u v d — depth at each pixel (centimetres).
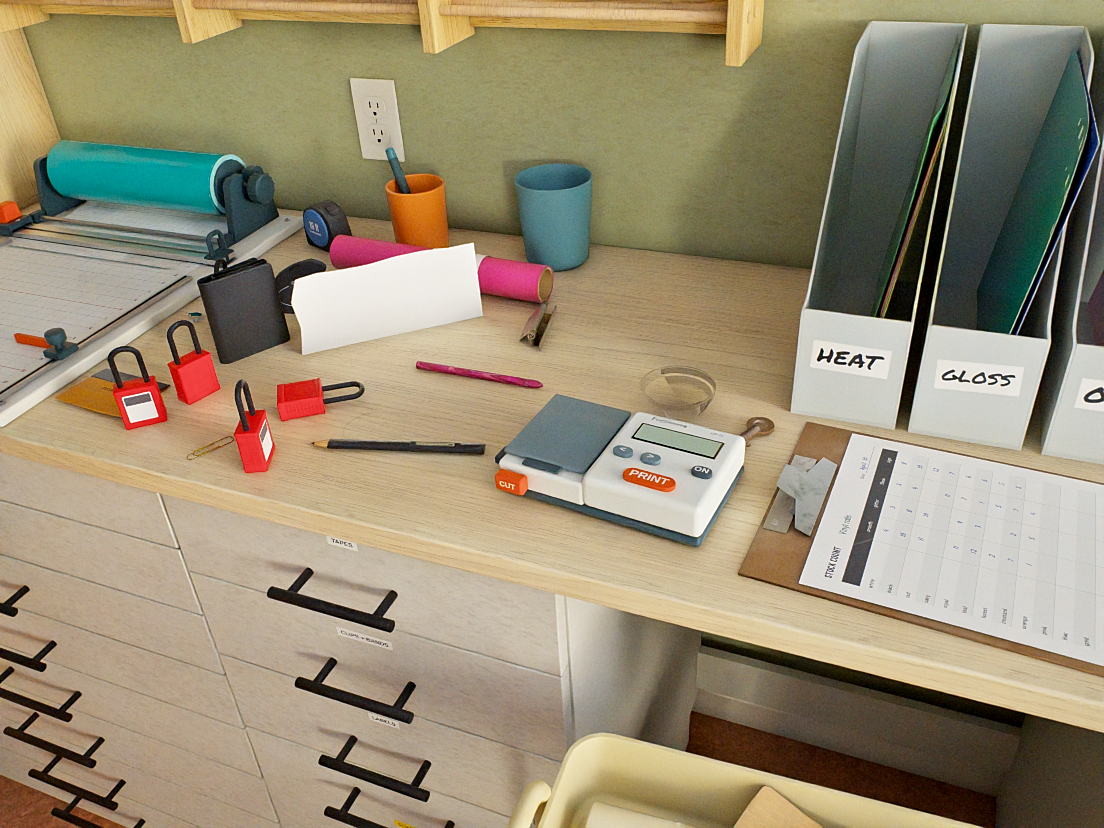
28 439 96.5
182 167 131.4
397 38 124.4
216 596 102.5
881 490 81.7
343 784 114.7
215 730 120.2
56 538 109.1
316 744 111.9
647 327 108.9
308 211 129.7
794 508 79.3
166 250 128.8
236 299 104.5
